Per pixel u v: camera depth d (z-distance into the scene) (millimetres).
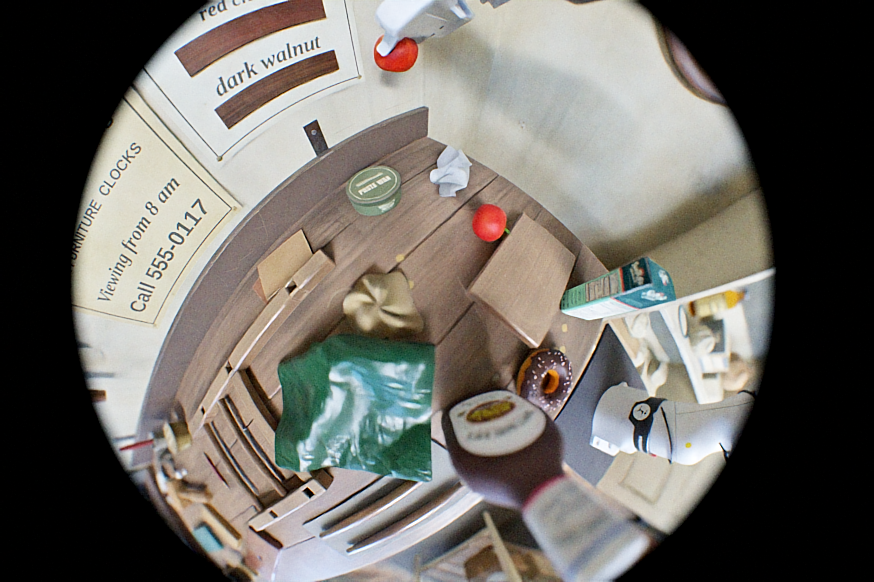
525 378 206
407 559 447
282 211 271
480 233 278
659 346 436
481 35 203
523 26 157
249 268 276
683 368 296
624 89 133
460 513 154
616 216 403
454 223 317
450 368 242
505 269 252
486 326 262
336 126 246
